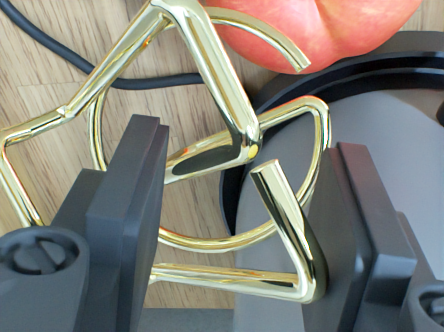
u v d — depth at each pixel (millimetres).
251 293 112
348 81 272
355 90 264
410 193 211
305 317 109
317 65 218
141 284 98
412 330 70
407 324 73
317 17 202
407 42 262
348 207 91
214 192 354
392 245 80
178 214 370
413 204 207
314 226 112
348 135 243
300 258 90
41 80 324
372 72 273
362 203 90
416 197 209
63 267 74
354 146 109
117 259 81
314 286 91
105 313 78
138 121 107
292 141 263
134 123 106
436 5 264
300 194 180
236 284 115
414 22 270
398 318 78
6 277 69
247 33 209
